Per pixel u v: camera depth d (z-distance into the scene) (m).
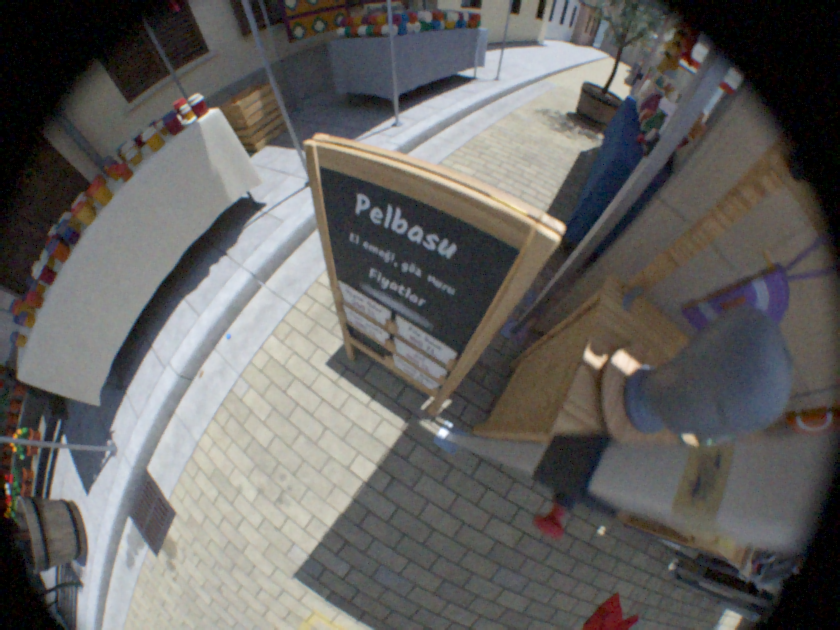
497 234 0.349
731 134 0.129
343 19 0.995
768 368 0.119
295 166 1.566
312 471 1.110
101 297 0.746
